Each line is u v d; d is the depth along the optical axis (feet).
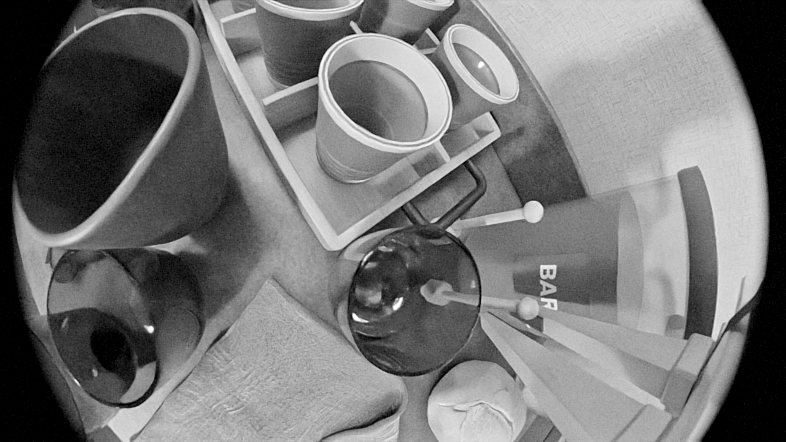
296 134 0.554
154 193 0.164
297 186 0.458
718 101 0.192
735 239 0.242
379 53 0.383
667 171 0.420
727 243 0.273
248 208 0.512
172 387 0.356
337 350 0.533
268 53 0.413
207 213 0.340
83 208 0.171
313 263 0.560
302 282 0.543
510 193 0.882
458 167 0.783
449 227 0.629
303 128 0.563
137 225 0.166
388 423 0.493
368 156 0.375
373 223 0.514
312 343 0.513
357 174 0.493
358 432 0.474
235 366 0.418
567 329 0.295
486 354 0.742
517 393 0.554
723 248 0.289
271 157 0.488
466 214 0.770
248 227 0.507
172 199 0.204
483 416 0.489
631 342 0.192
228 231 0.486
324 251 0.575
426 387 0.634
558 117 0.623
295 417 0.444
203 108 0.197
